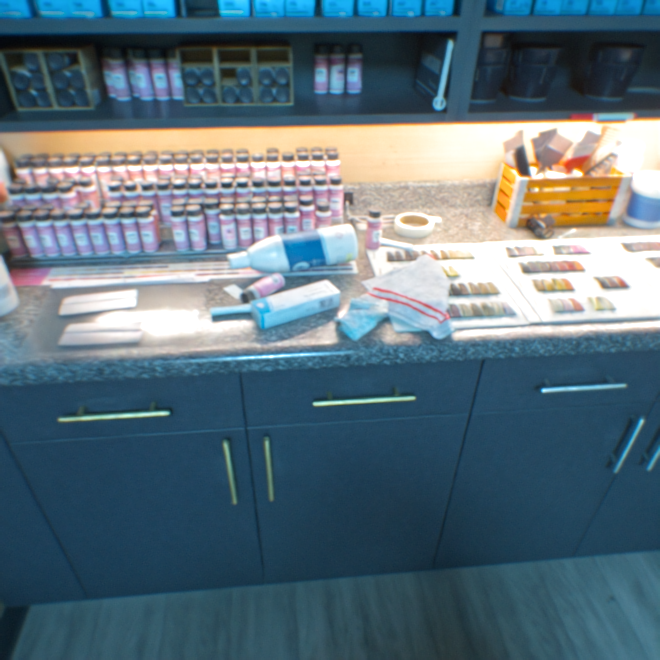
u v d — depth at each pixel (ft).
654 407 3.619
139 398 3.132
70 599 4.398
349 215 4.454
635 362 3.339
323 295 3.214
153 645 4.460
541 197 4.148
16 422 3.154
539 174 4.258
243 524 3.992
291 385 3.184
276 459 3.579
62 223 3.611
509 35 3.387
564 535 4.520
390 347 2.974
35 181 3.928
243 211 3.679
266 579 4.500
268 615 4.667
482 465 3.830
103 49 3.584
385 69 3.932
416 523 4.201
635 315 3.221
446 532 4.321
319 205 3.721
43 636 4.514
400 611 4.702
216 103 3.577
